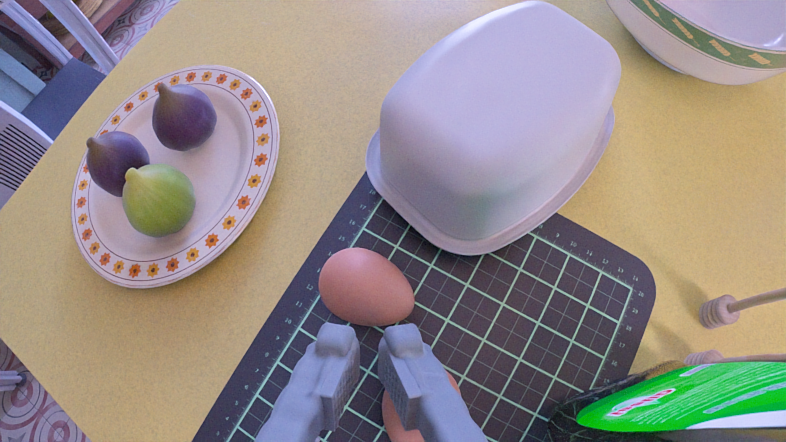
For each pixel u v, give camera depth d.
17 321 0.275
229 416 0.242
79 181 0.300
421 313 0.261
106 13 1.343
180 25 0.385
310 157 0.309
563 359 0.243
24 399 0.970
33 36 1.047
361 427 0.237
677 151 0.294
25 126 0.786
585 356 0.243
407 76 0.231
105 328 0.270
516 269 0.267
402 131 0.222
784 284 0.247
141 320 0.271
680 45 0.254
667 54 0.276
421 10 0.361
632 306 0.251
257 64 0.349
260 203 0.278
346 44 0.350
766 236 0.262
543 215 0.261
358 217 0.287
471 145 0.208
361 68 0.338
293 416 0.147
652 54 0.331
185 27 0.382
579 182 0.268
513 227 0.262
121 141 0.272
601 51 0.233
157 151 0.316
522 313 0.256
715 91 0.316
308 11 0.371
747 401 0.109
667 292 0.255
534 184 0.224
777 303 0.242
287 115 0.325
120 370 0.258
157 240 0.286
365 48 0.347
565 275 0.263
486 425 0.233
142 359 0.261
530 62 0.229
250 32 0.367
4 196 0.808
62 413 0.951
